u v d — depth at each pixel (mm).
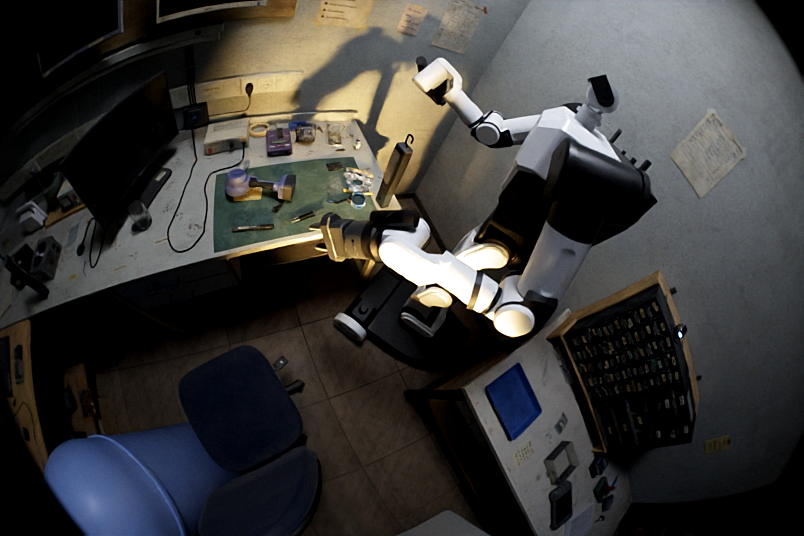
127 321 778
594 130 418
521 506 516
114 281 374
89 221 353
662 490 415
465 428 1115
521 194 486
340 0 546
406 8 665
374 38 768
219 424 567
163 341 872
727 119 239
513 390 744
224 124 737
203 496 340
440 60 581
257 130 869
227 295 1182
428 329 1203
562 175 275
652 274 670
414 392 1153
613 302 752
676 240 573
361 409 1175
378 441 1107
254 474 442
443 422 1115
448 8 703
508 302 415
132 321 800
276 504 278
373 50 824
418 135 1465
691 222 502
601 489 562
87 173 216
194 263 544
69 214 285
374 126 1260
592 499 555
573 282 1044
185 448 455
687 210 509
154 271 465
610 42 514
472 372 1308
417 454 1128
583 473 629
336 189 858
